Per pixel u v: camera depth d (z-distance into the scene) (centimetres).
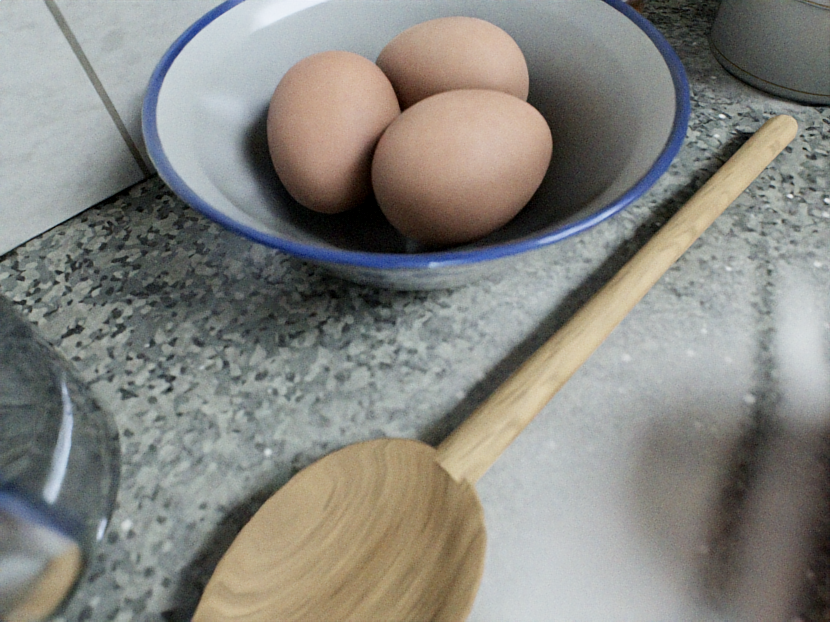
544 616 11.9
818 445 14.0
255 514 12.0
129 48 17.5
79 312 17.2
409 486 12.8
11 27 15.0
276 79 18.4
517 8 18.6
